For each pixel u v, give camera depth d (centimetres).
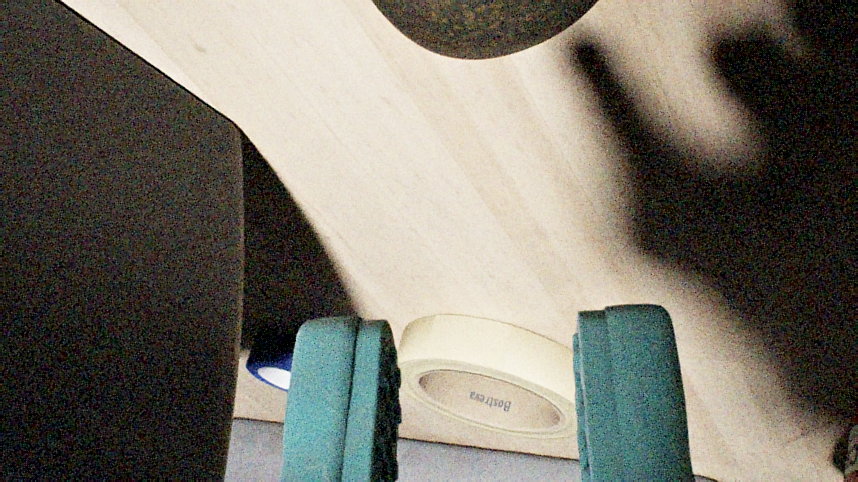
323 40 35.4
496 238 44.6
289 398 12.9
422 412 69.6
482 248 45.8
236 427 83.6
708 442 59.4
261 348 63.2
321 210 46.9
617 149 36.2
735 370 49.7
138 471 34.0
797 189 35.3
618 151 36.3
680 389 12.4
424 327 54.1
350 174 43.2
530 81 34.2
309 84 38.0
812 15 28.1
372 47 34.9
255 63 37.8
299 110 39.8
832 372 46.9
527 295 48.8
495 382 60.3
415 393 58.4
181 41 37.9
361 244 48.9
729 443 58.6
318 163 43.1
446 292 51.1
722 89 31.8
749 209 37.2
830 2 27.5
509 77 34.3
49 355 32.9
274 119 41.0
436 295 51.7
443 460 73.1
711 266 41.5
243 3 34.8
